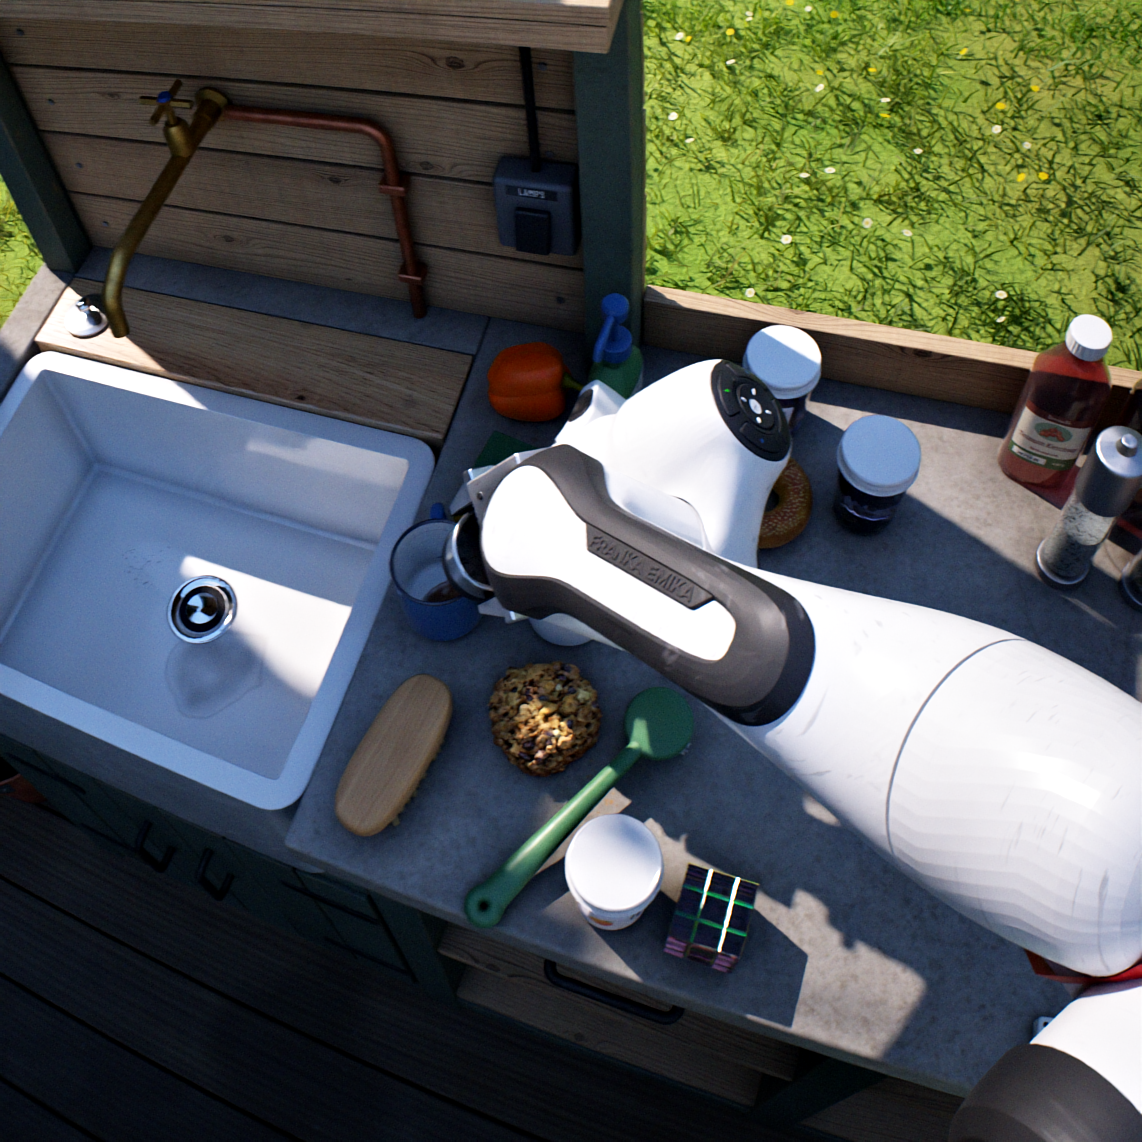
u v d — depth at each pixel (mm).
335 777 971
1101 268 2201
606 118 901
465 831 901
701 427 632
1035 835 323
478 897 849
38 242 1497
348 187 1202
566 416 1129
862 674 420
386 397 1221
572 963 818
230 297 1394
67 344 1434
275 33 1090
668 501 631
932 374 967
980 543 885
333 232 1272
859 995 707
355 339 1287
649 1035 1335
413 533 1023
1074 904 305
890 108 2760
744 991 741
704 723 886
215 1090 1575
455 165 1101
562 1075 1432
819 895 764
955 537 898
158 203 1124
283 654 1296
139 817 1411
